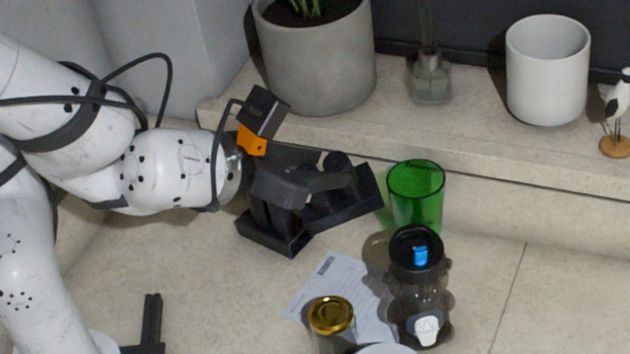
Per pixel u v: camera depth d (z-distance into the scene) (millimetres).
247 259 1273
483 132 1179
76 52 1267
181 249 1304
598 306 1134
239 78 1338
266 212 1265
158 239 1325
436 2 1243
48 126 782
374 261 1241
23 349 950
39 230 932
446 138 1180
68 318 950
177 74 1306
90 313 1233
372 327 1157
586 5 1156
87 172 845
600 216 1151
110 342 1059
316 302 1119
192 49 1261
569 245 1206
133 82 1354
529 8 1192
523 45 1184
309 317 1105
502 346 1109
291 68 1194
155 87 1343
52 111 778
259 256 1275
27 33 1165
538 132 1166
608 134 1146
